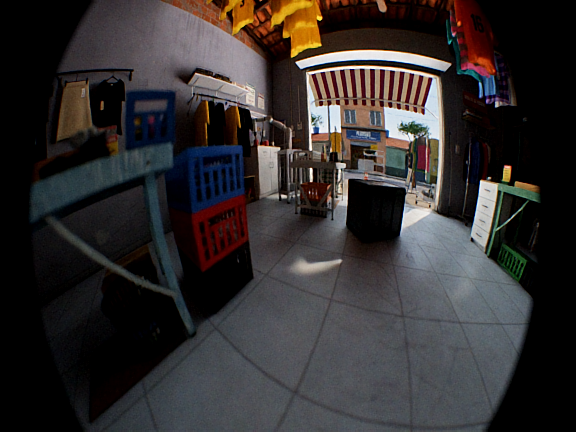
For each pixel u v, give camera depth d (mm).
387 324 494
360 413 240
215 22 1379
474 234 697
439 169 1699
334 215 1879
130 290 398
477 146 732
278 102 3327
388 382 285
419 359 289
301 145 3341
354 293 720
